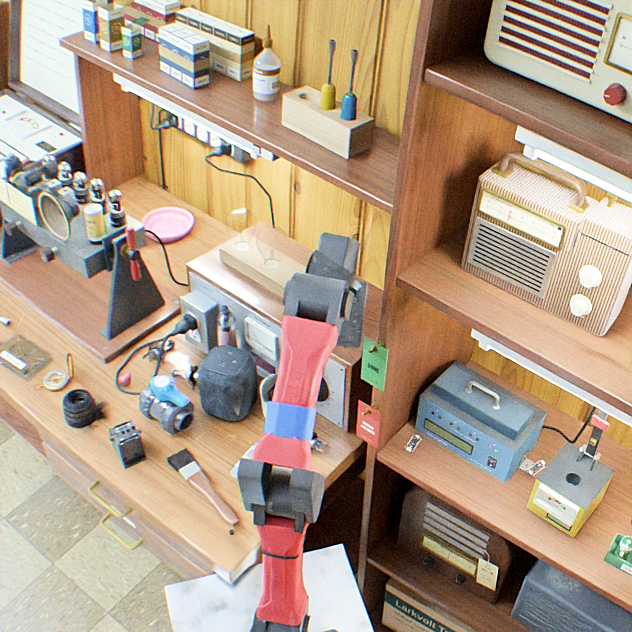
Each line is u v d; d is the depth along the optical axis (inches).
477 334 44.26
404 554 66.21
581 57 34.59
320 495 37.87
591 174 35.09
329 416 56.28
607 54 34.01
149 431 51.82
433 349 55.45
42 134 66.22
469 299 44.28
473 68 36.58
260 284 55.03
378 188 50.33
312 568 50.30
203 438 52.78
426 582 64.87
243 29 54.88
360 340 44.10
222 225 69.77
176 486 49.45
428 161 40.52
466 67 36.47
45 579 70.21
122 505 52.63
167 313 59.21
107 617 69.83
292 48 55.71
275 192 65.54
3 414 72.58
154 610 72.00
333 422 56.73
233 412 52.99
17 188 53.22
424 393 55.51
